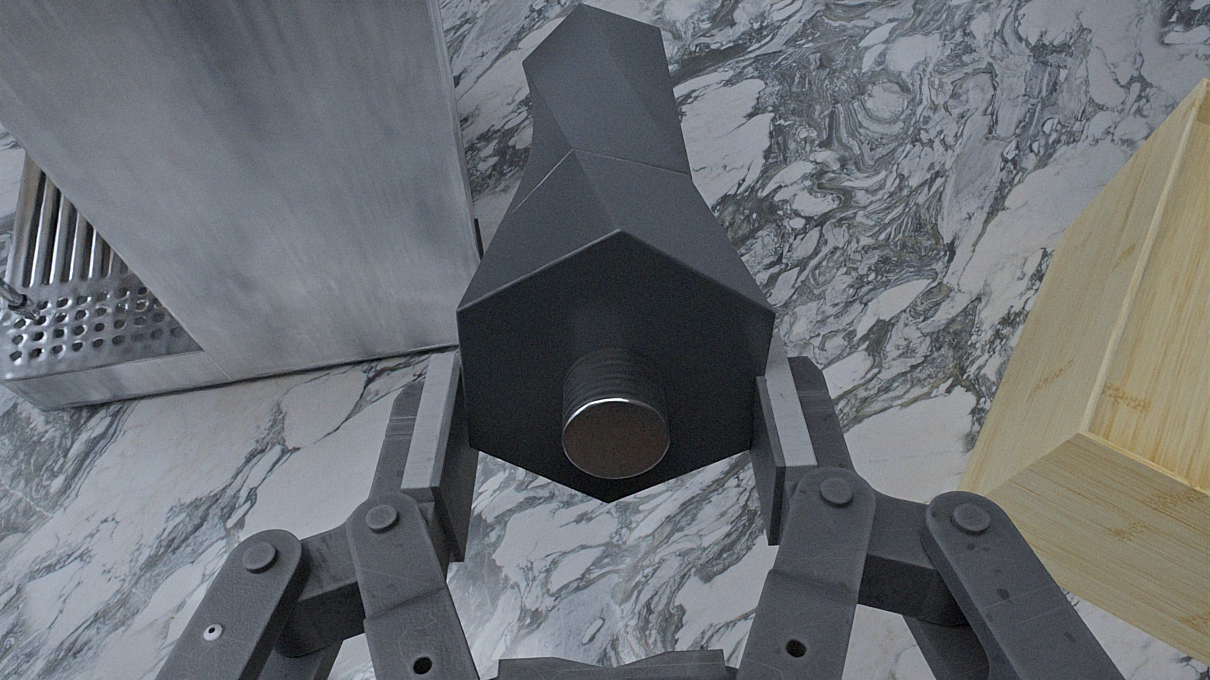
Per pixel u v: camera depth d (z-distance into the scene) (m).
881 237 0.588
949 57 0.674
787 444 0.135
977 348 0.546
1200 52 0.679
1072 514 0.408
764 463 0.144
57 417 0.515
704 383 0.149
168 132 0.331
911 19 0.695
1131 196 0.469
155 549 0.477
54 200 0.529
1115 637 0.461
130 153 0.337
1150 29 0.692
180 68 0.306
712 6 0.700
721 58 0.671
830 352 0.544
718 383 0.149
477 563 0.475
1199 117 0.470
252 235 0.397
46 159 0.332
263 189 0.370
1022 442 0.423
